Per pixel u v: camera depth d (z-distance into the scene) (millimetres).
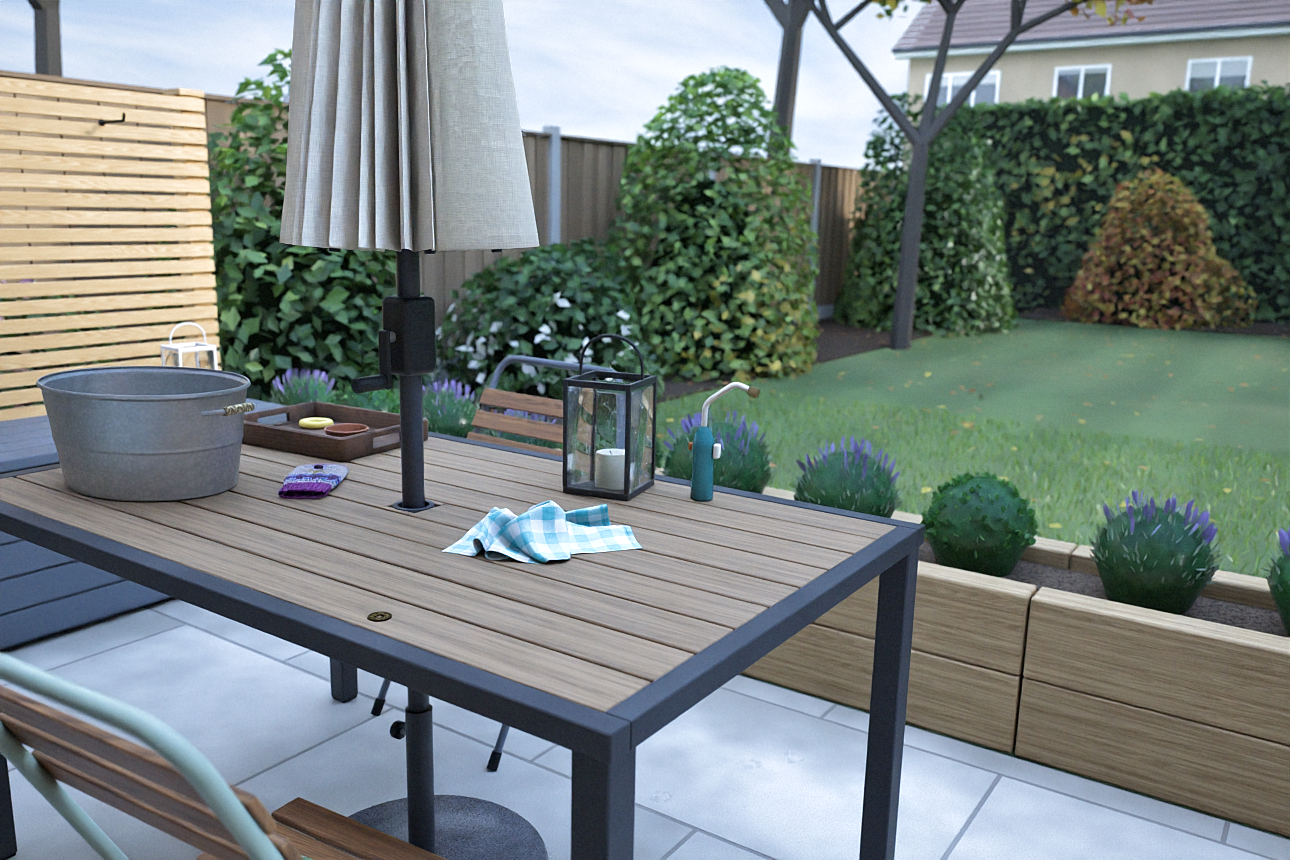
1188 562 2355
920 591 2538
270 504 1787
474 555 1544
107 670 2818
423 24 1491
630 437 1835
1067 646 2358
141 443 1746
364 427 2232
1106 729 2338
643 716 1073
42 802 2196
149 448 1751
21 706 985
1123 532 2428
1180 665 2229
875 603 2611
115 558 1519
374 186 1547
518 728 1099
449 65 1537
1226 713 2193
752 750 2472
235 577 1437
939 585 2508
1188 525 2376
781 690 2787
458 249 1599
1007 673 2454
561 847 2080
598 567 1509
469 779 2320
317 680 2786
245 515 1721
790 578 1480
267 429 2182
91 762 995
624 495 1853
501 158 1626
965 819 2208
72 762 1034
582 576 1470
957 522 2606
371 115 1526
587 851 1077
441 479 1977
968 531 2590
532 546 1528
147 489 1775
